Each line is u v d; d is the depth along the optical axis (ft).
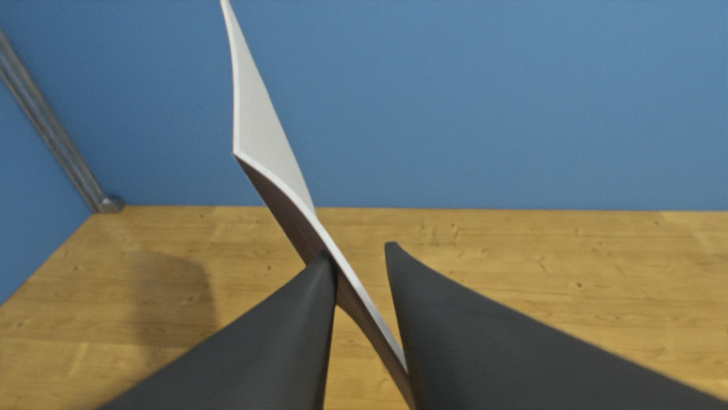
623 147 1.963
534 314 1.728
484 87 1.834
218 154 2.239
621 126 1.893
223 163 2.278
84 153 2.332
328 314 0.240
